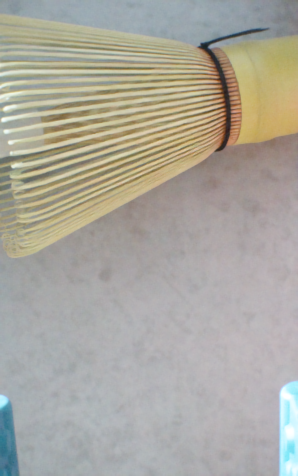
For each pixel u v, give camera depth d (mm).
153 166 282
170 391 304
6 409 109
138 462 299
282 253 315
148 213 316
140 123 273
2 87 255
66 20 330
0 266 310
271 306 311
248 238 315
